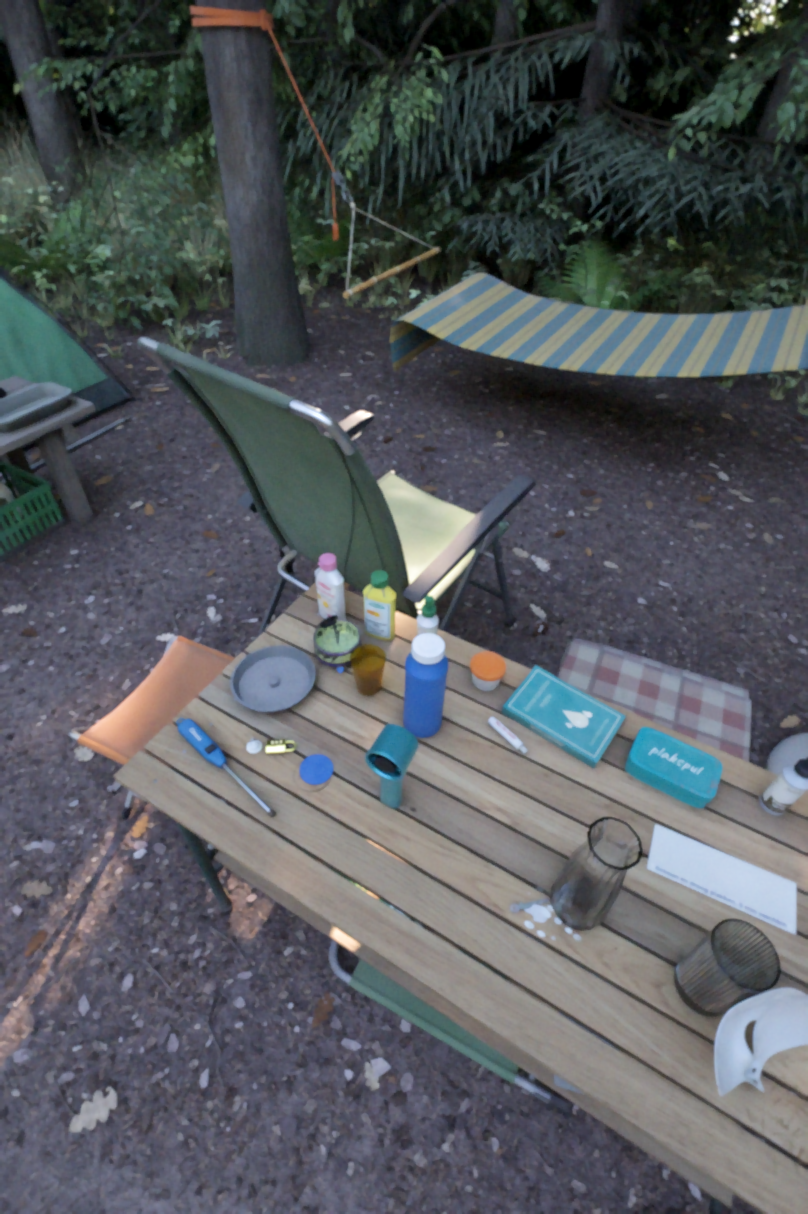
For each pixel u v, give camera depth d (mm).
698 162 3369
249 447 1338
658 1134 701
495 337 2832
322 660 1178
